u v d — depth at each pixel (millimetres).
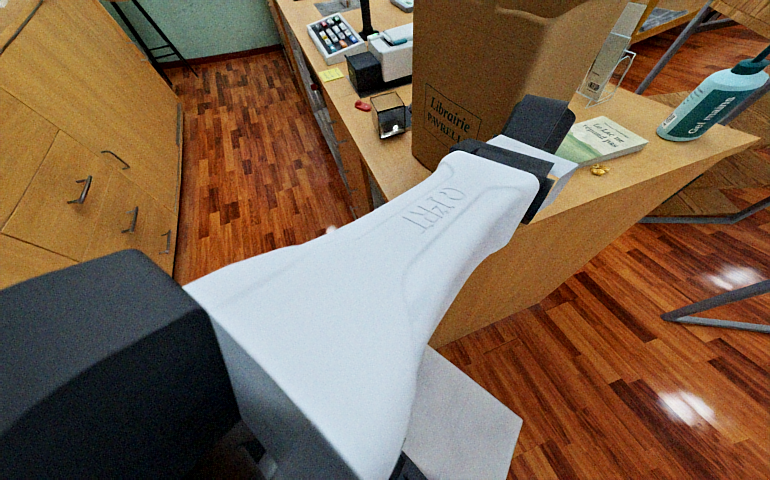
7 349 52
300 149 2271
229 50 3323
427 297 78
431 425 405
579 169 621
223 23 3155
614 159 630
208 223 1842
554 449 1056
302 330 61
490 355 1235
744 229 1536
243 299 65
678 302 1336
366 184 880
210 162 2236
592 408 1119
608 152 616
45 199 1096
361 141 754
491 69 380
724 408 1123
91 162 1344
